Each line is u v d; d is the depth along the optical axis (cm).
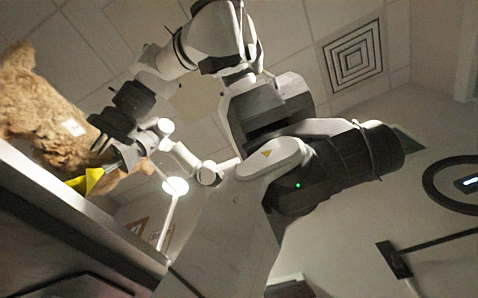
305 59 179.3
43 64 177.6
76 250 42.0
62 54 173.3
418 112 159.0
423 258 90.7
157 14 155.0
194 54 34.7
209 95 192.4
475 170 108.2
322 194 36.1
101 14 157.6
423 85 180.7
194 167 79.8
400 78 190.5
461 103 146.2
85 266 45.6
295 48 174.0
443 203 94.4
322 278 103.1
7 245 40.2
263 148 37.9
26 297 52.2
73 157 67.5
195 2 31.9
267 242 31.8
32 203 38.5
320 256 111.6
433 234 95.6
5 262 43.9
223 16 32.2
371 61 180.2
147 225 216.8
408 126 152.9
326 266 106.5
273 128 50.6
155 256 52.3
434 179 114.6
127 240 46.8
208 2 31.4
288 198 35.3
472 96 136.2
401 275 88.8
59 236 40.2
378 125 36.6
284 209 36.7
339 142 36.4
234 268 24.8
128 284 51.2
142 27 159.7
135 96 48.3
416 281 86.1
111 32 164.6
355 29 166.4
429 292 81.8
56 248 41.1
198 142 227.4
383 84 193.5
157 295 25.5
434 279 84.0
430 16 146.8
